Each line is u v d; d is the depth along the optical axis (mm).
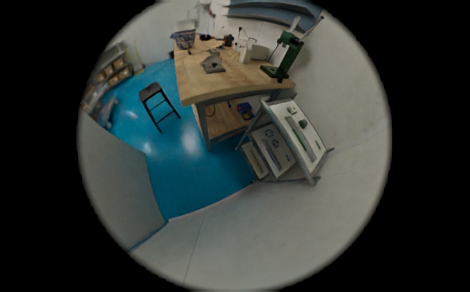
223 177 1013
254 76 432
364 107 164
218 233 332
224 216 533
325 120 437
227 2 373
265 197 562
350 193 117
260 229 263
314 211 189
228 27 709
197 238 310
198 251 198
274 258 100
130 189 425
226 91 357
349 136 299
